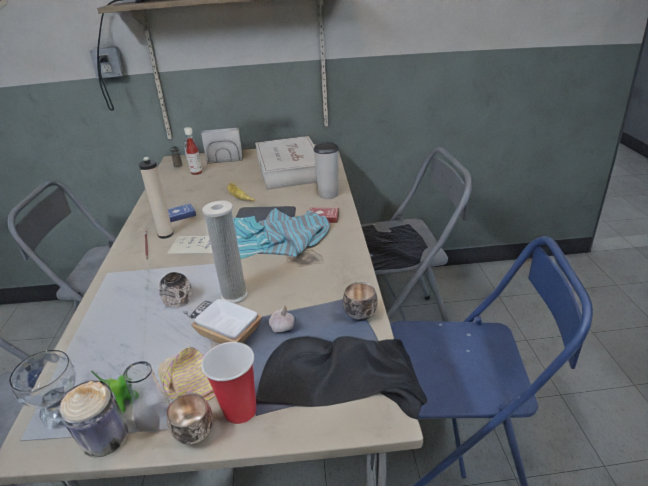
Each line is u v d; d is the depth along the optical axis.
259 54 1.918
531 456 1.561
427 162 1.945
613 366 1.871
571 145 2.237
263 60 1.932
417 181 1.984
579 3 1.907
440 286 2.388
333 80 1.996
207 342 1.043
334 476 1.543
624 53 2.027
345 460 1.591
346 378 0.922
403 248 1.859
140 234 1.482
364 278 1.222
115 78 1.917
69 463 0.799
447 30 1.927
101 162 2.094
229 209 1.047
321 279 1.228
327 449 0.805
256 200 1.645
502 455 1.571
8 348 1.355
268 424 0.854
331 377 0.911
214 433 0.842
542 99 2.109
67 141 2.032
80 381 0.959
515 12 1.909
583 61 2.033
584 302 1.031
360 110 2.072
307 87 2.003
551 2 1.898
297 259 1.313
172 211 1.564
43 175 2.101
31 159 2.058
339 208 1.561
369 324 1.069
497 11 1.902
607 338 2.007
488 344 1.391
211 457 0.801
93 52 1.818
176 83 1.949
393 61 1.975
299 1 1.828
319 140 2.127
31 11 1.760
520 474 1.295
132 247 1.416
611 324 2.079
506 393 1.234
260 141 2.107
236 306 1.069
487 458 1.566
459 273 2.473
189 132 1.787
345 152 2.167
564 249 2.547
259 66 1.942
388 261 1.787
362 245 1.359
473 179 2.290
